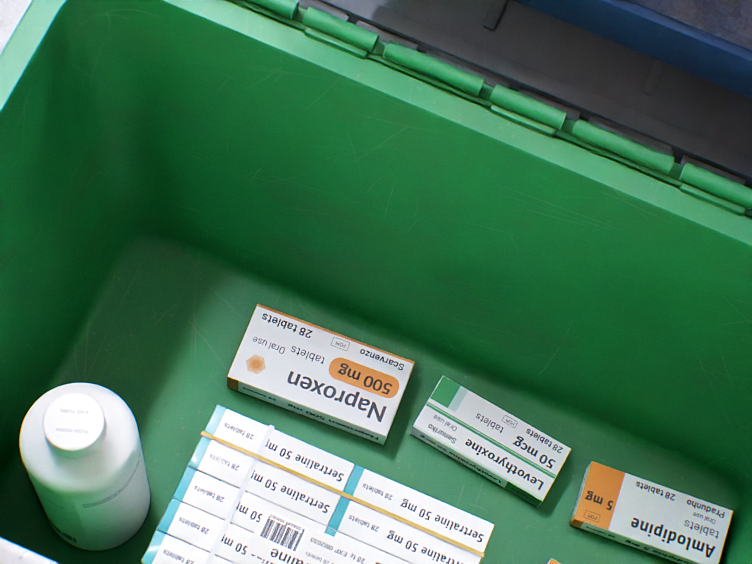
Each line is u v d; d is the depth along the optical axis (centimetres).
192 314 126.5
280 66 103.0
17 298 111.7
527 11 119.0
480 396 126.0
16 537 119.7
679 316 109.1
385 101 101.7
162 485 121.8
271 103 106.9
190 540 106.4
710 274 103.6
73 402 103.0
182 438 123.1
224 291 127.3
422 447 124.3
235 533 106.7
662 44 104.7
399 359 123.8
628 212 101.5
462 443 122.4
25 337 115.6
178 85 109.5
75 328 124.5
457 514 108.2
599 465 122.6
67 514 109.9
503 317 118.3
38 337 118.0
